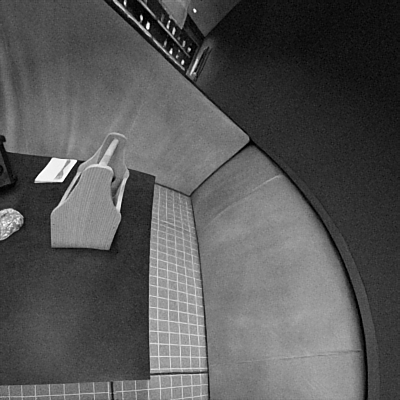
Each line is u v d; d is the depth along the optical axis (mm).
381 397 287
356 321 307
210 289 832
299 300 455
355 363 321
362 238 239
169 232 806
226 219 665
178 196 861
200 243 875
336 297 348
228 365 752
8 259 205
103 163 121
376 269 239
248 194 508
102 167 113
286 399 518
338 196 230
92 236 282
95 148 322
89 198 173
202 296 906
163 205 790
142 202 395
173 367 790
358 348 310
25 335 254
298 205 345
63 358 301
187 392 827
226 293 735
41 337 274
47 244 260
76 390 562
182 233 858
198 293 891
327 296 372
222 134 300
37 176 170
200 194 803
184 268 852
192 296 867
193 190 831
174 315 806
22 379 250
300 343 470
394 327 231
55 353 291
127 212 370
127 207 368
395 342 234
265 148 274
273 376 563
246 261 614
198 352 872
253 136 271
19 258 223
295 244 417
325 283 368
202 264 877
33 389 471
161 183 751
